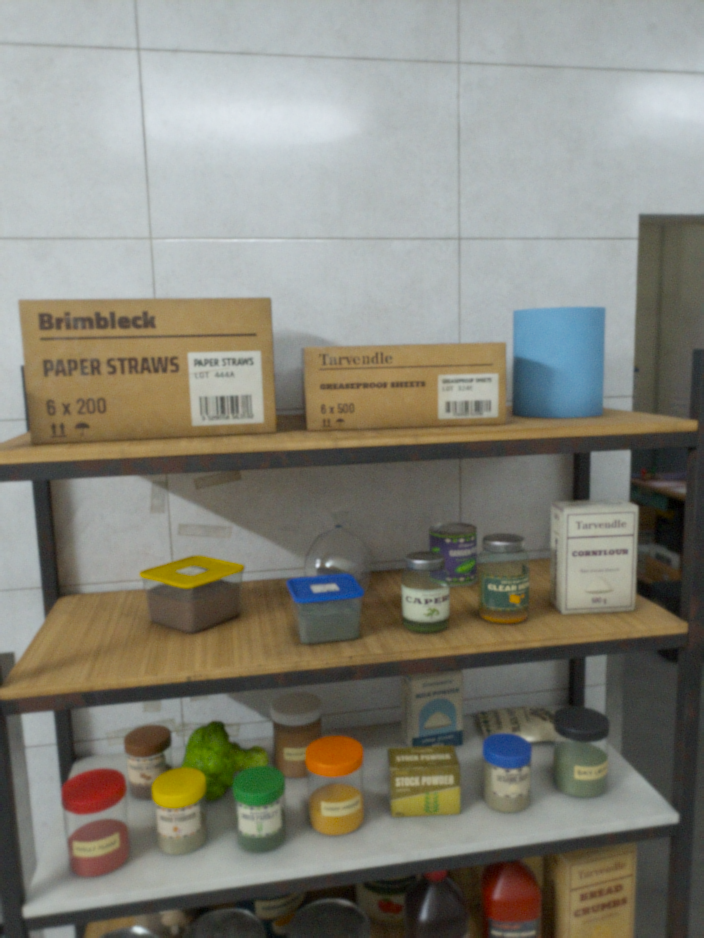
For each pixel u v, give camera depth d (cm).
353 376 124.2
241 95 150.0
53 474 109.8
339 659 122.1
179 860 129.3
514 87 159.3
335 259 158.2
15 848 117.5
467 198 161.1
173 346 117.7
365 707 175.0
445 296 163.5
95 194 148.0
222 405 120.8
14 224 146.3
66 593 158.8
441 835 134.2
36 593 157.7
